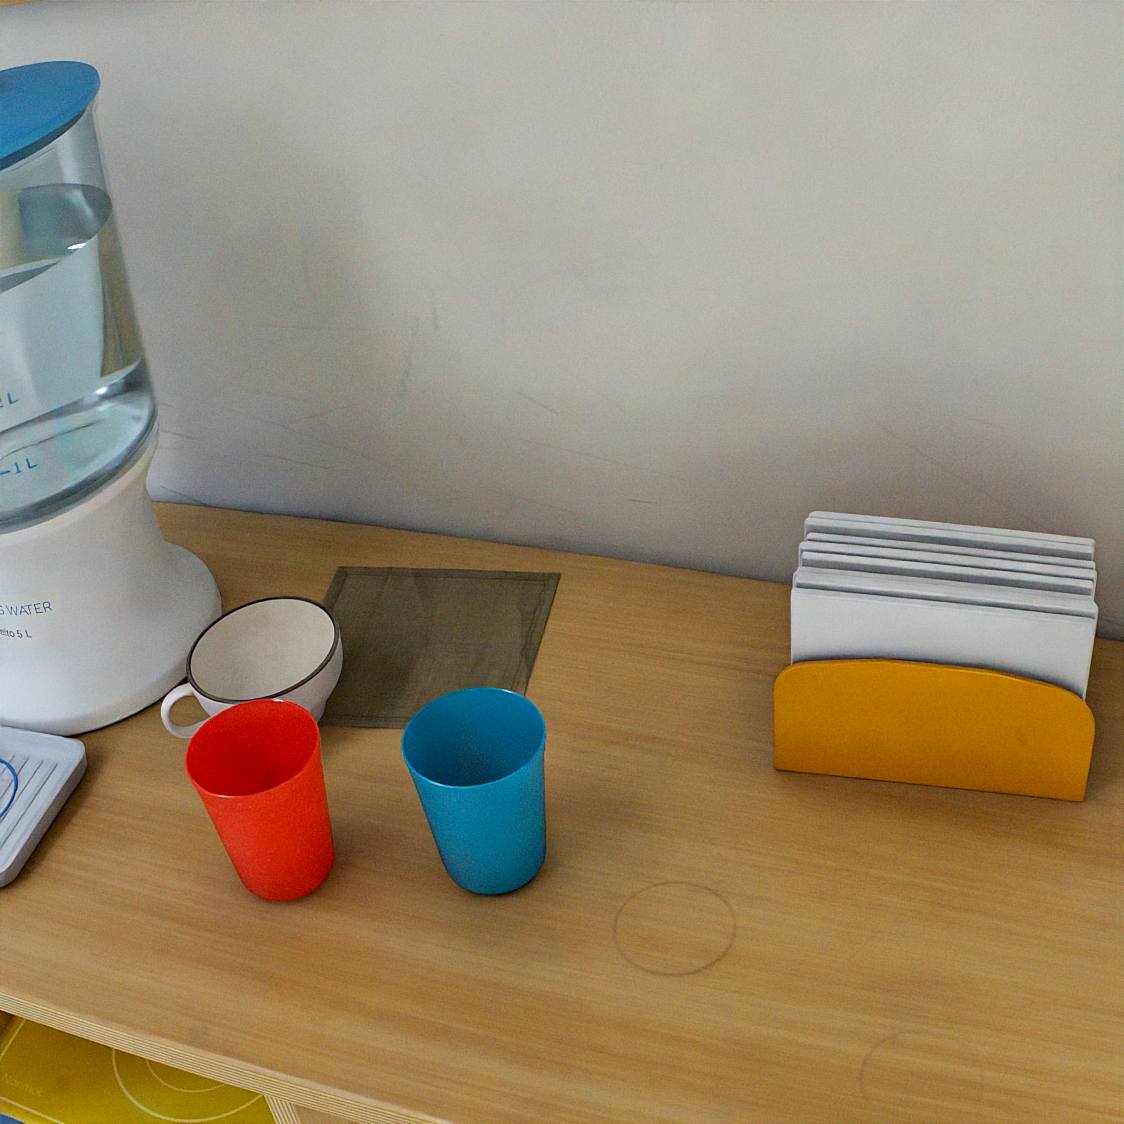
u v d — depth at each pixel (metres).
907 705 0.846
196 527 1.089
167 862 0.861
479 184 0.882
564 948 0.813
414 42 0.822
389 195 0.902
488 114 0.847
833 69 0.775
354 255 0.940
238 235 0.949
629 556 1.053
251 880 0.823
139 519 0.926
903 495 0.959
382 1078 0.758
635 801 0.884
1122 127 0.751
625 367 0.949
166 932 0.825
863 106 0.786
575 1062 0.763
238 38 0.842
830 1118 0.736
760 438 0.959
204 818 0.885
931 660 0.832
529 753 0.827
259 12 0.826
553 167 0.862
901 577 0.829
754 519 1.004
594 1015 0.782
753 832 0.865
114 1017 0.785
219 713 0.809
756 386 0.933
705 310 0.905
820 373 0.915
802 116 0.800
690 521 1.019
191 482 1.115
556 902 0.834
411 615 1.004
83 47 0.866
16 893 0.847
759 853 0.854
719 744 0.913
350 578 1.035
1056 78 0.742
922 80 0.765
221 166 0.913
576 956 0.809
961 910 0.822
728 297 0.895
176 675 0.960
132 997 0.794
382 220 0.916
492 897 0.838
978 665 0.828
